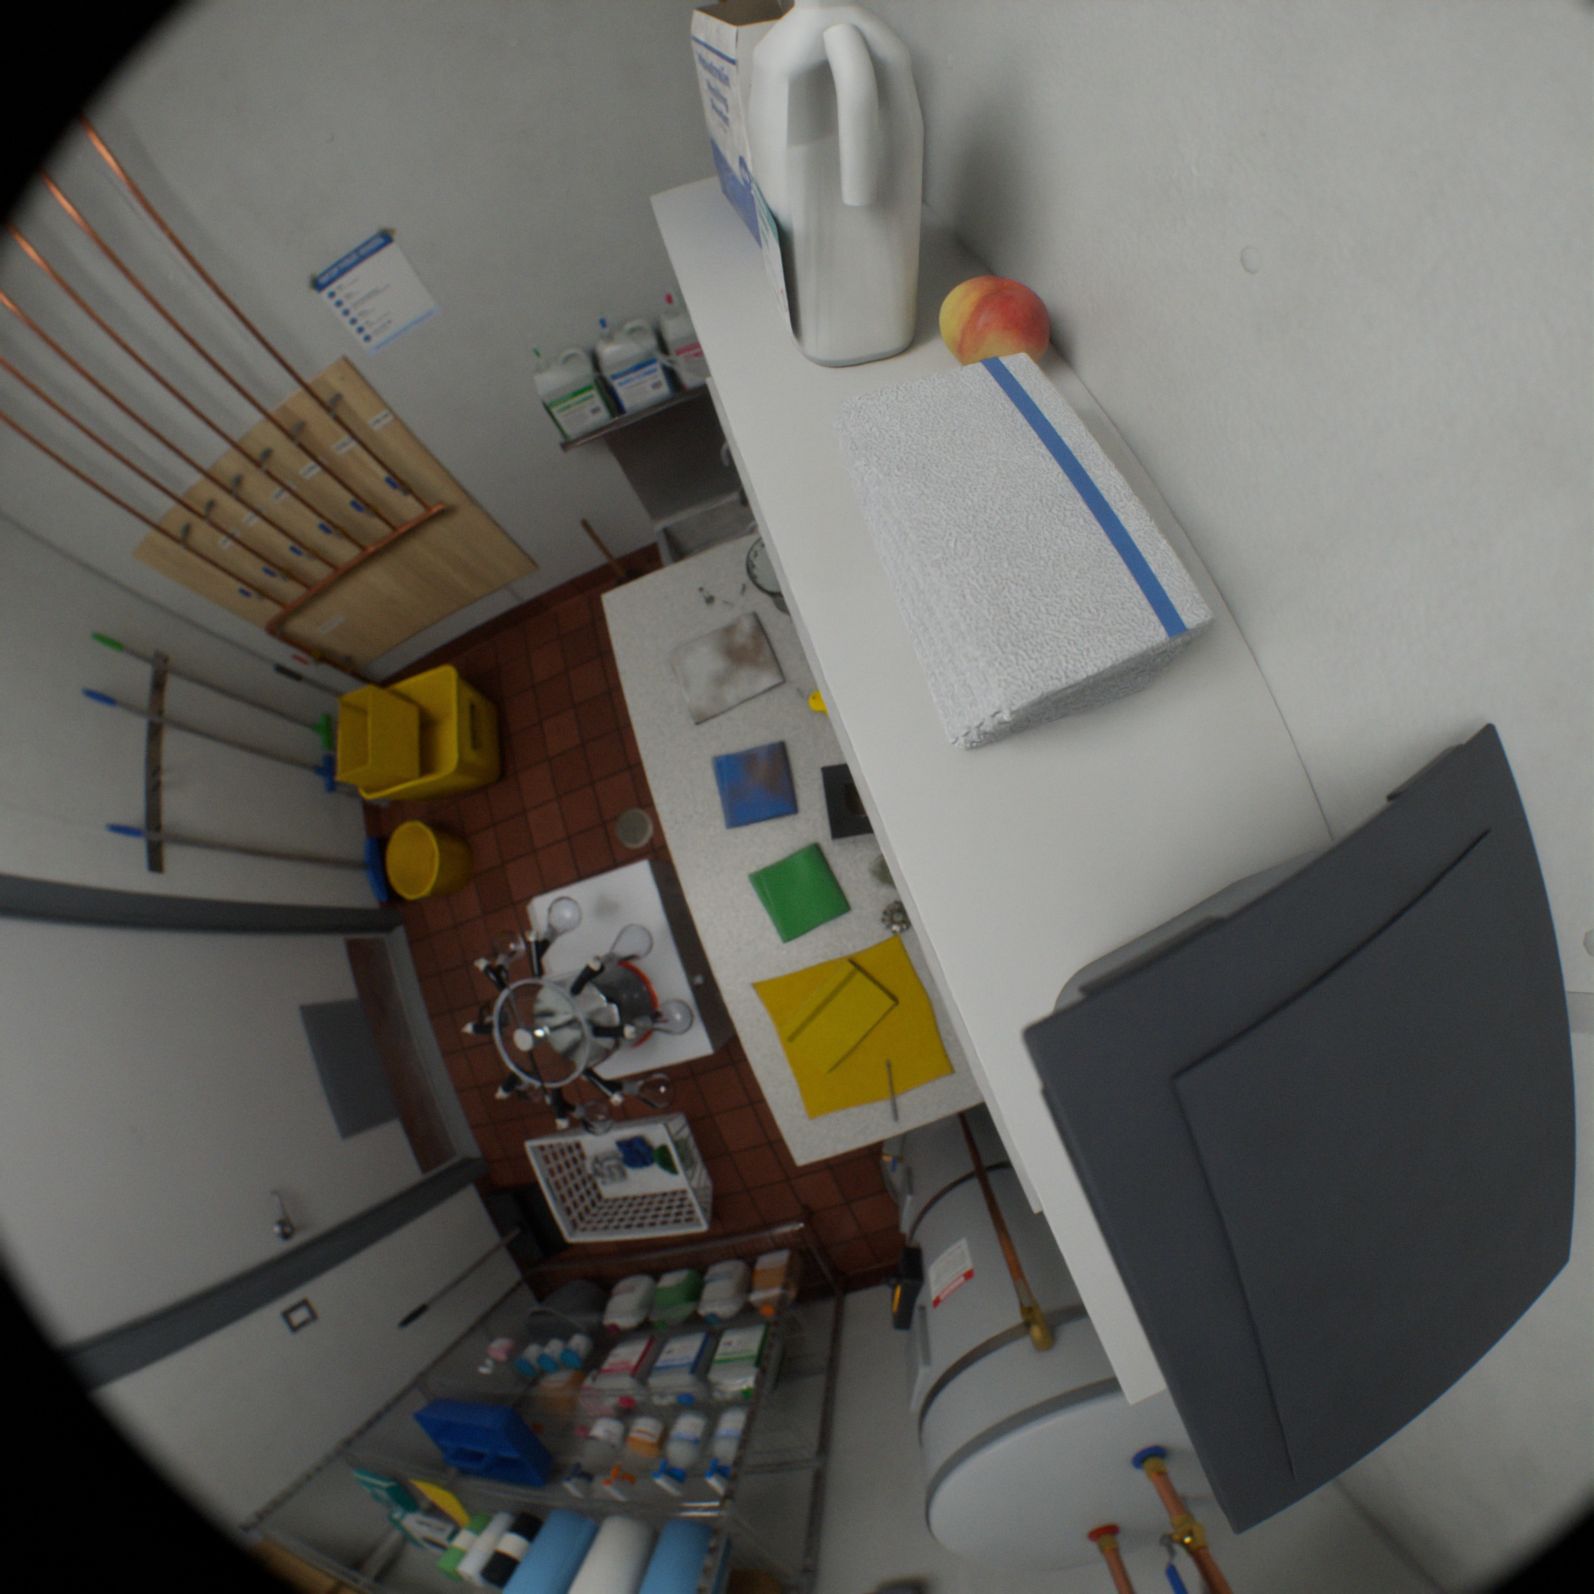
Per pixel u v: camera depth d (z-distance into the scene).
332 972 1.541
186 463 0.744
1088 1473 0.398
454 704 1.753
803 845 1.189
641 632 1.284
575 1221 1.719
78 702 0.628
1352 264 0.167
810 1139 1.056
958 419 0.303
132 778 0.814
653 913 1.658
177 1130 0.623
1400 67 0.076
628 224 0.982
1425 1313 0.118
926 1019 1.115
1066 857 0.340
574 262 1.012
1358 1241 0.132
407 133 0.503
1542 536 0.144
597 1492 0.643
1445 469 0.179
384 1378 0.687
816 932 1.152
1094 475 0.297
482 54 0.437
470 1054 1.857
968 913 0.332
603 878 1.676
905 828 0.342
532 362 1.220
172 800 0.963
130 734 0.827
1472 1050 0.147
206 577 1.049
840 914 1.144
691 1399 0.920
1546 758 0.171
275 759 1.432
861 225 0.310
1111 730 0.357
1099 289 0.343
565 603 2.269
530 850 2.049
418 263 0.790
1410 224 0.128
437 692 1.893
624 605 1.299
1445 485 0.183
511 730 2.151
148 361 0.461
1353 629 0.275
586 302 1.135
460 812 2.073
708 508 2.085
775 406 0.409
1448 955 0.156
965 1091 1.084
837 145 0.254
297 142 0.358
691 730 1.236
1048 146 0.291
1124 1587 0.228
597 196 0.877
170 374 0.536
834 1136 1.059
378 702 1.639
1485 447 0.154
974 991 0.322
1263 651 0.360
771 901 1.156
